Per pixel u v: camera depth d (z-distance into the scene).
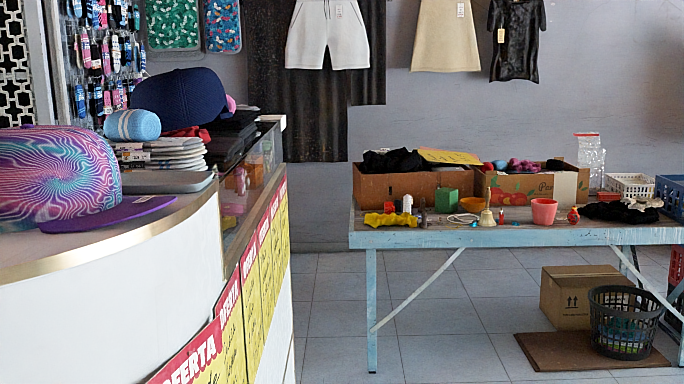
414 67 3.837
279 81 3.915
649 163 4.094
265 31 3.827
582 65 3.939
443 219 2.588
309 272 3.844
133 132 0.938
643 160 4.089
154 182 0.905
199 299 0.819
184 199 0.805
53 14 2.790
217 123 1.306
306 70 3.902
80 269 0.608
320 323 3.107
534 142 4.059
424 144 4.062
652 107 4.003
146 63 3.932
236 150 1.189
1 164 0.649
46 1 2.788
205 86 1.099
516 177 2.754
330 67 3.887
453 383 2.509
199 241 0.820
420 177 2.753
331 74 3.899
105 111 3.192
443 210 2.685
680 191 2.430
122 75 3.664
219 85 1.133
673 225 2.421
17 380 0.571
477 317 3.135
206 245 0.857
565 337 2.853
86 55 2.960
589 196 2.936
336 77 3.912
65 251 0.594
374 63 3.880
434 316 3.160
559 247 4.219
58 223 0.664
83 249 0.605
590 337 2.844
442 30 3.781
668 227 2.391
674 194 2.481
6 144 0.657
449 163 2.960
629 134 4.046
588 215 2.545
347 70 3.946
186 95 1.079
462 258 4.043
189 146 0.953
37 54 2.804
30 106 2.871
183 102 1.078
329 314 3.213
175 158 0.954
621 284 2.900
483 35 3.894
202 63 3.933
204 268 0.843
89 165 0.686
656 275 3.644
